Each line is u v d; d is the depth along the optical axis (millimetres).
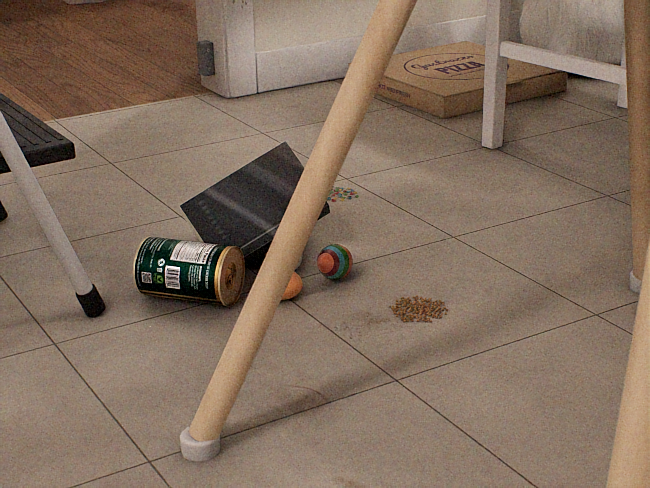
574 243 1677
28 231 1770
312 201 1084
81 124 2275
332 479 1150
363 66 1037
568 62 1887
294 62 2469
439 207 1820
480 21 2688
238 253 1516
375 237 1715
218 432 1183
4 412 1283
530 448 1193
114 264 1648
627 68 1276
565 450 1188
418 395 1295
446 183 1919
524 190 1880
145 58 2754
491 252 1654
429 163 2013
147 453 1201
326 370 1352
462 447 1197
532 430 1224
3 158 1379
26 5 3373
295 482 1147
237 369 1149
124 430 1243
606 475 1146
